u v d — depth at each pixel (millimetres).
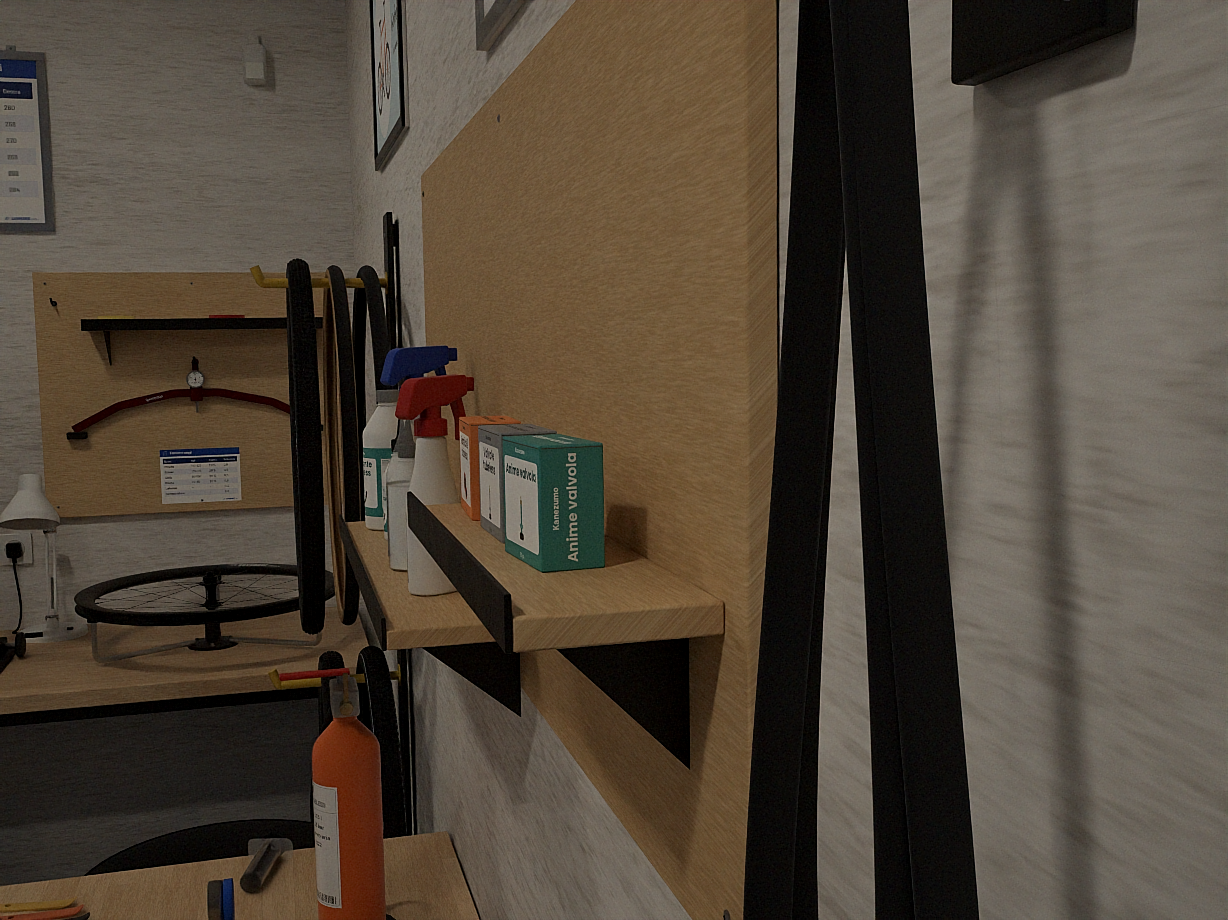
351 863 1454
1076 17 348
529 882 1272
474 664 1165
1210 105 316
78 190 3240
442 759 1946
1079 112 367
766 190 580
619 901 924
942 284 446
